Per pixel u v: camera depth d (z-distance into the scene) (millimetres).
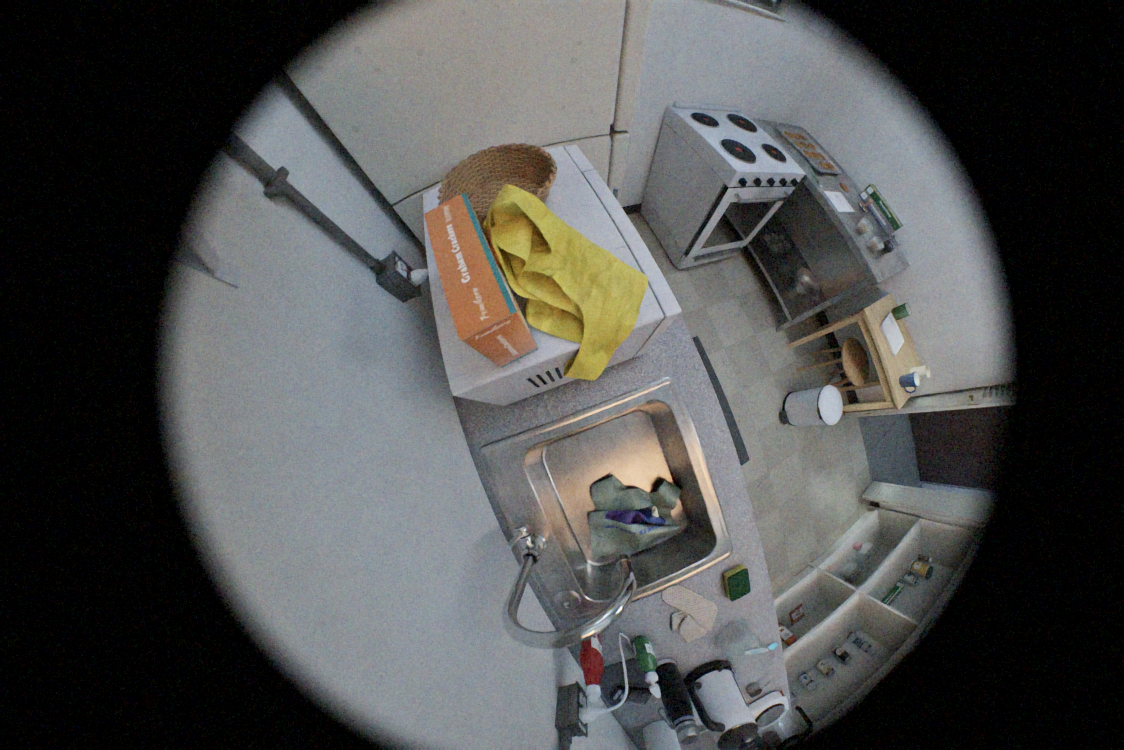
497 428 597
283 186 151
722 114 899
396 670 125
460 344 355
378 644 130
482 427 596
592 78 325
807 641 753
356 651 107
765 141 866
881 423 1498
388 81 202
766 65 641
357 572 161
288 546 109
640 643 458
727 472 582
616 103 400
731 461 587
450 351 352
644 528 647
